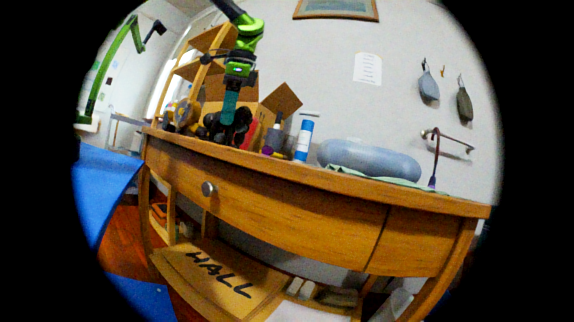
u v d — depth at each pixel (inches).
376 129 27.78
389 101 27.10
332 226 8.49
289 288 22.73
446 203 5.19
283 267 31.00
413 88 25.03
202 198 12.23
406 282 20.17
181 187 13.54
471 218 4.45
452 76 20.17
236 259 28.80
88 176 4.32
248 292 19.64
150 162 17.47
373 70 28.63
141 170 18.12
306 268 29.22
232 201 11.04
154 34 57.61
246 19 10.95
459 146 19.71
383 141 27.08
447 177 20.68
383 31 27.83
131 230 27.35
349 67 30.71
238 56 12.05
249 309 15.59
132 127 68.35
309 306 19.18
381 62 27.98
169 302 14.04
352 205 8.25
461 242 4.47
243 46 11.97
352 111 29.80
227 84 13.15
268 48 39.30
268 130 21.09
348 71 30.73
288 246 9.23
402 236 6.91
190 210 43.28
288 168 8.63
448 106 21.22
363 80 29.35
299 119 33.57
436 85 21.04
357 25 30.57
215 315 12.69
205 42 37.45
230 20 10.90
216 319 11.96
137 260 19.20
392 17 26.62
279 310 17.43
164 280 19.27
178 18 67.06
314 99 32.87
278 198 9.83
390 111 26.93
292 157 29.13
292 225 9.32
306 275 28.95
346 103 30.37
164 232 31.01
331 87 31.80
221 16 54.91
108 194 4.76
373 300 21.56
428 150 23.19
